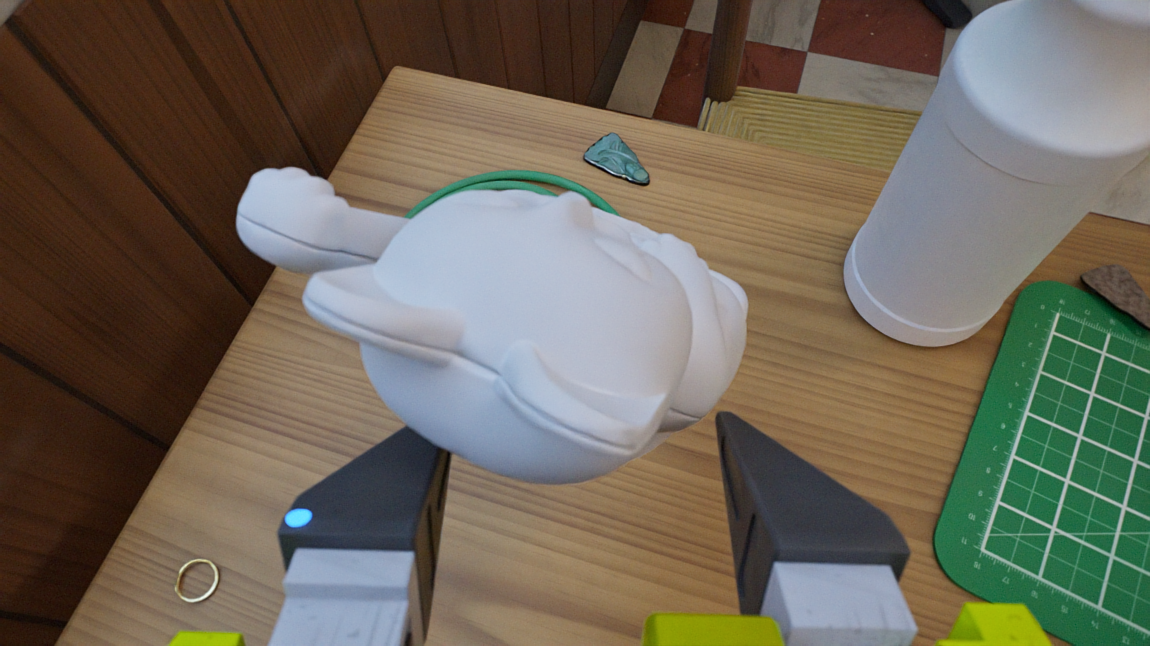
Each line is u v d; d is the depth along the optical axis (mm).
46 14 327
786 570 145
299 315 424
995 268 326
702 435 381
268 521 371
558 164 465
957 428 376
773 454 179
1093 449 365
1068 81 254
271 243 159
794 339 403
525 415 124
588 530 361
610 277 144
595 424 120
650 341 145
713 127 836
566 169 463
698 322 196
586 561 355
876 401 385
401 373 148
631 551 356
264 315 425
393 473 164
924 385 387
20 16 316
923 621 336
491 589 351
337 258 174
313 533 143
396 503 152
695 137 470
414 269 147
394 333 131
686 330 157
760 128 832
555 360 139
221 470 384
